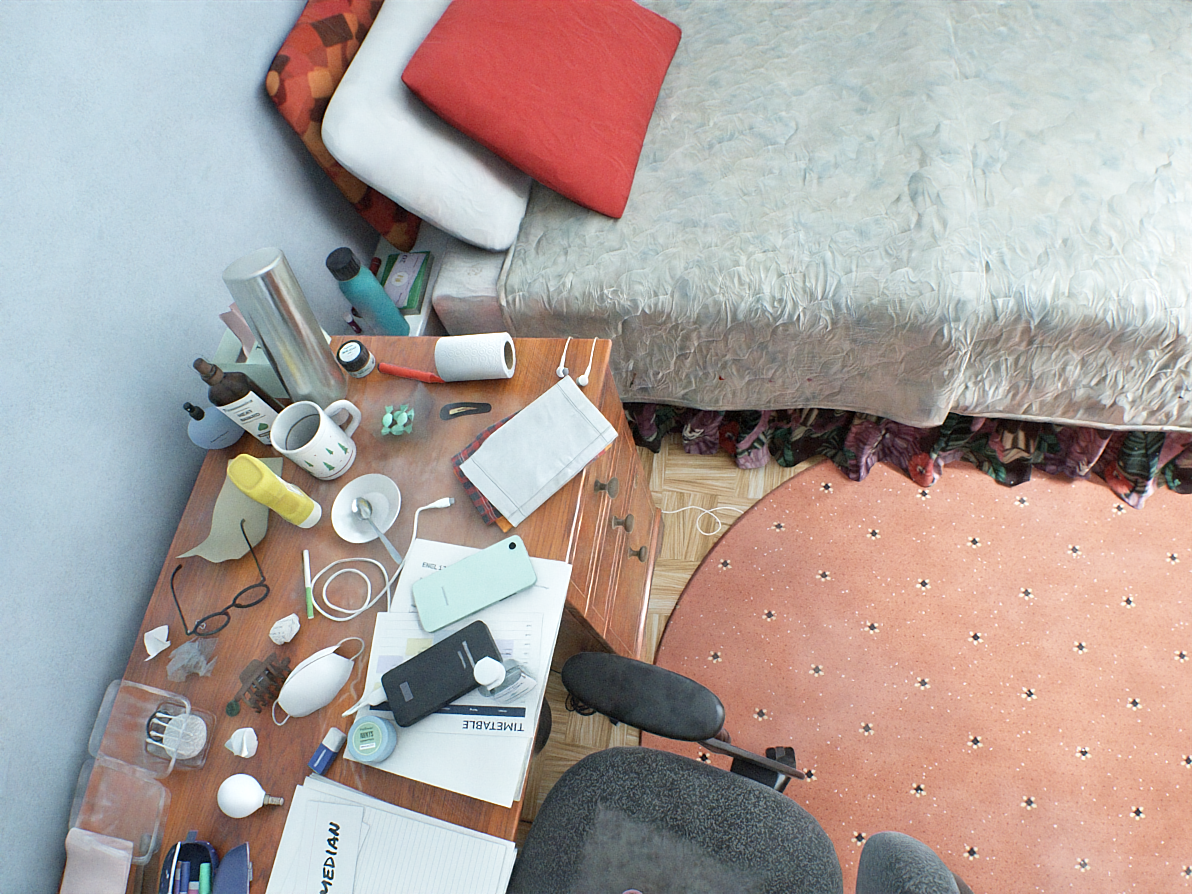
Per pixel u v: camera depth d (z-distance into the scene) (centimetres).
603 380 98.5
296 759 85.4
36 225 86.7
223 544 99.6
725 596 155.9
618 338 143.3
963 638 141.0
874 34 148.4
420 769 78.3
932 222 121.5
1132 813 120.2
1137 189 117.9
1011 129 129.6
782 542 157.5
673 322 135.9
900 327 122.7
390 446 101.7
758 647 149.9
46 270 89.1
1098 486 146.5
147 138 102.1
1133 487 142.4
